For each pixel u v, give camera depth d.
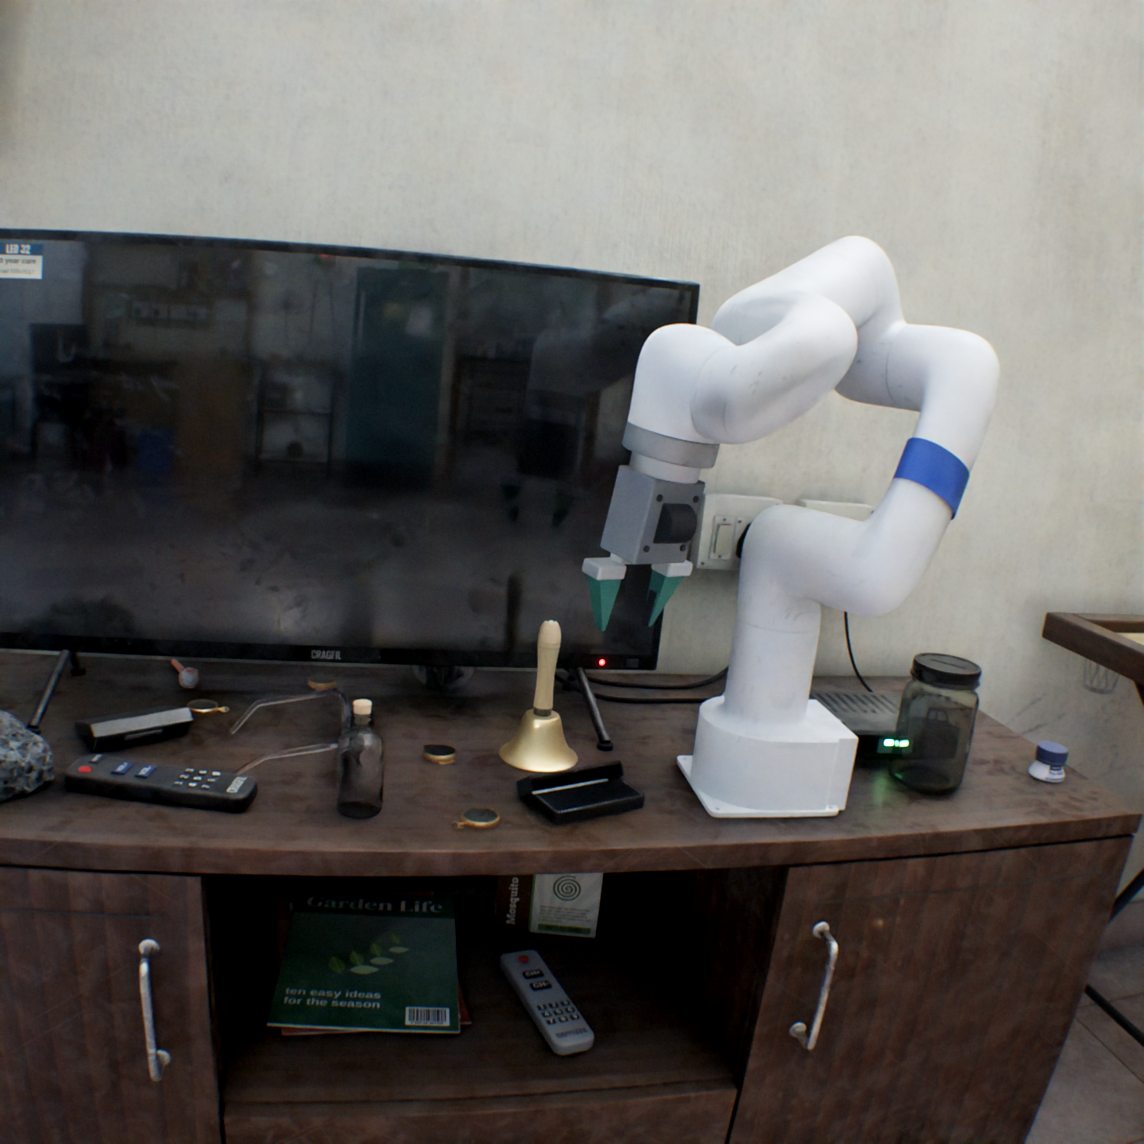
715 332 0.762
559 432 1.018
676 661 1.298
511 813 0.856
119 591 0.962
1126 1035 1.364
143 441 0.933
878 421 1.279
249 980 1.002
